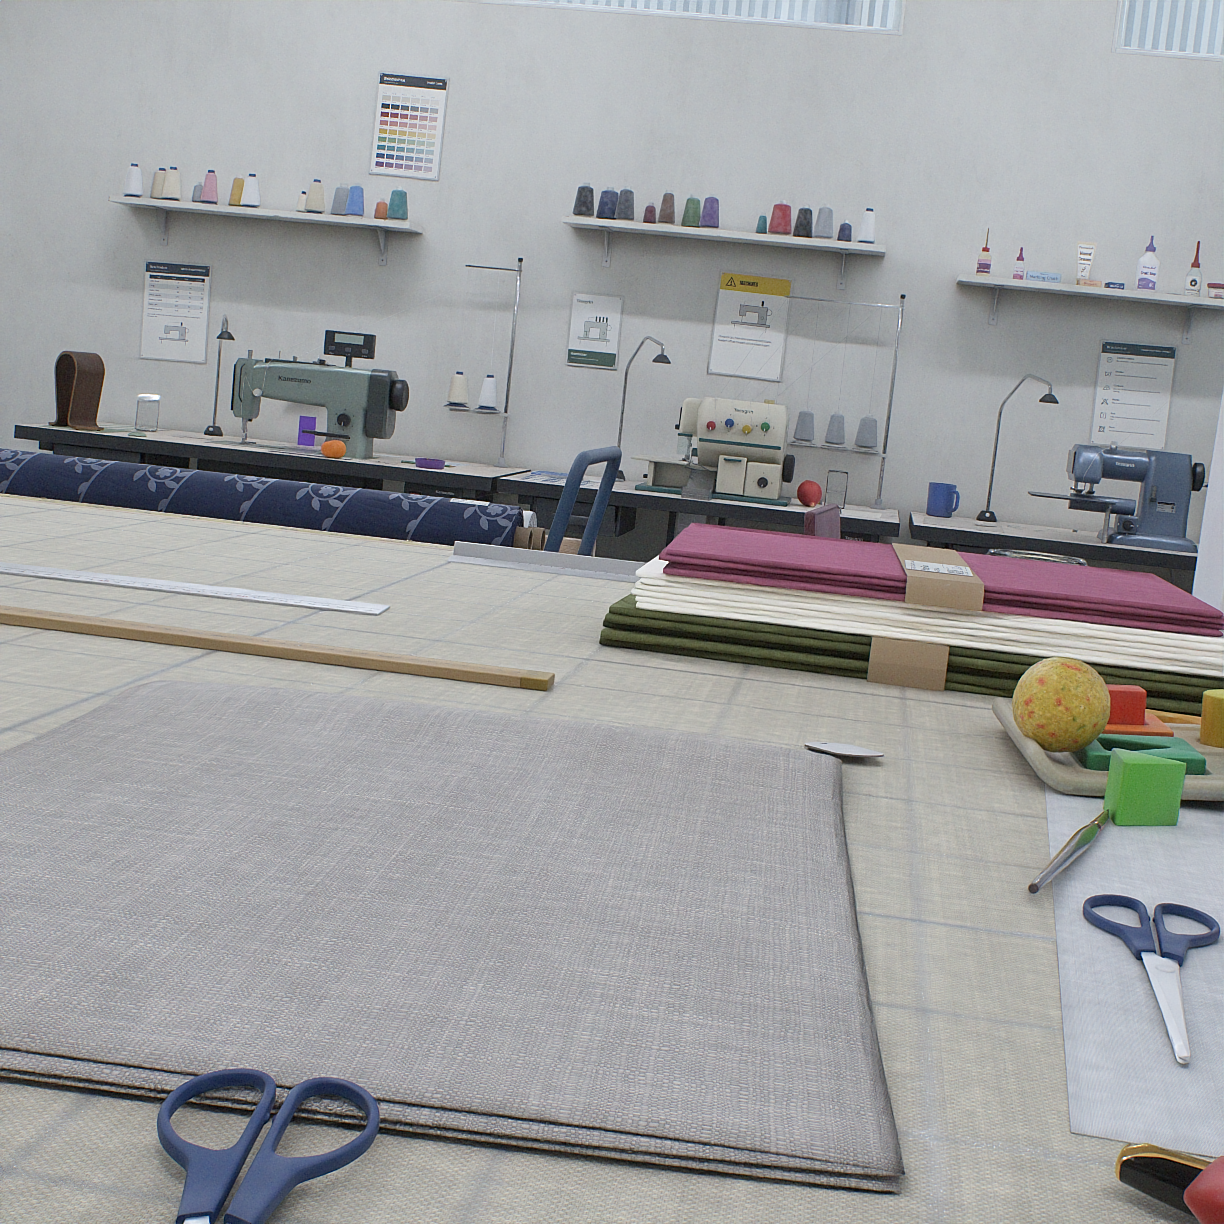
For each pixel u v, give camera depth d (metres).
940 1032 0.546
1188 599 1.258
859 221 5.459
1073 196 5.361
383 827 0.693
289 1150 0.422
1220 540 1.399
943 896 0.699
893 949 0.625
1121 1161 0.439
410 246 5.663
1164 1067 0.534
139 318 5.816
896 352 5.412
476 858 0.664
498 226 5.617
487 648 1.184
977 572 1.316
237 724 0.842
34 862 0.603
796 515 4.989
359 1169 0.416
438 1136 0.438
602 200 5.486
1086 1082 0.516
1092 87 5.319
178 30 5.692
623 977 0.549
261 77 5.671
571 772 0.818
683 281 5.554
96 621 1.088
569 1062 0.478
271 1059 0.459
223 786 0.730
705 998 0.538
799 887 0.672
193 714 0.852
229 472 5.341
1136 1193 0.445
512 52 5.550
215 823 0.674
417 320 5.686
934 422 5.494
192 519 1.798
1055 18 5.312
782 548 1.314
